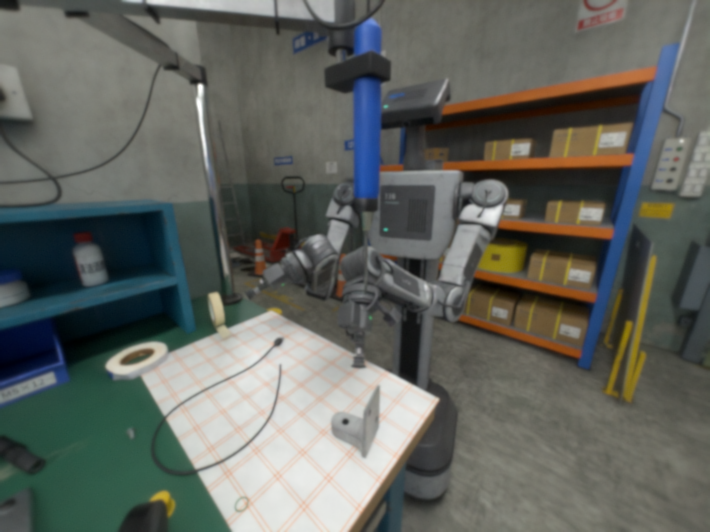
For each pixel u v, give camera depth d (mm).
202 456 347
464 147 2541
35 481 321
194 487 313
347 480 318
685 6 1593
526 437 1297
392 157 3054
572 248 2176
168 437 375
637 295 1401
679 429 1330
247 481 318
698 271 1637
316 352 554
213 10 318
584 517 990
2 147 510
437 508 1022
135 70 632
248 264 4011
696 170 1662
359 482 316
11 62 501
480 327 2257
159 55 502
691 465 1164
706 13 1552
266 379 480
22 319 431
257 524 278
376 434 375
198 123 652
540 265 1839
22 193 537
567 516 994
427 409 414
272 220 4899
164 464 339
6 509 279
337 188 959
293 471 328
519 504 1032
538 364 1803
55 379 468
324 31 365
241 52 4448
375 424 364
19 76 490
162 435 378
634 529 955
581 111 1974
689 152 1696
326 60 3365
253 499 300
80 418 406
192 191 767
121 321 667
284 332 628
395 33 2737
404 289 556
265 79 4199
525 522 978
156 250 649
